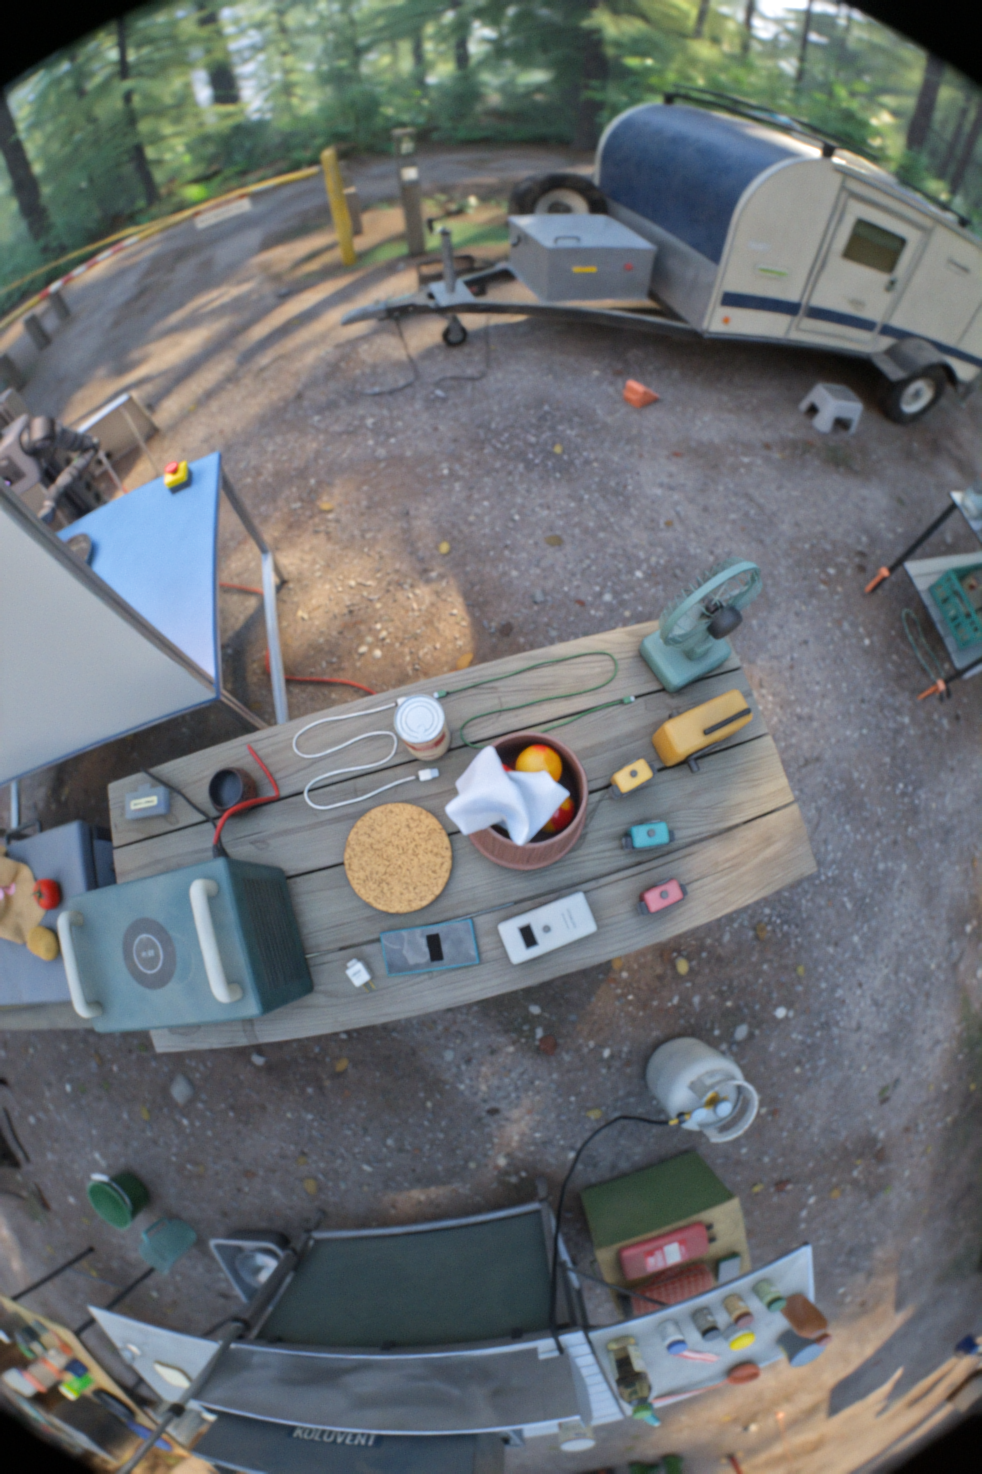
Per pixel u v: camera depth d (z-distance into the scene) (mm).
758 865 827
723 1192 1006
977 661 1386
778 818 849
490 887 828
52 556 505
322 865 839
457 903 821
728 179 1075
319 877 833
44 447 1057
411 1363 514
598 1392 481
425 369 2304
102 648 728
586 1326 591
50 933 741
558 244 1627
